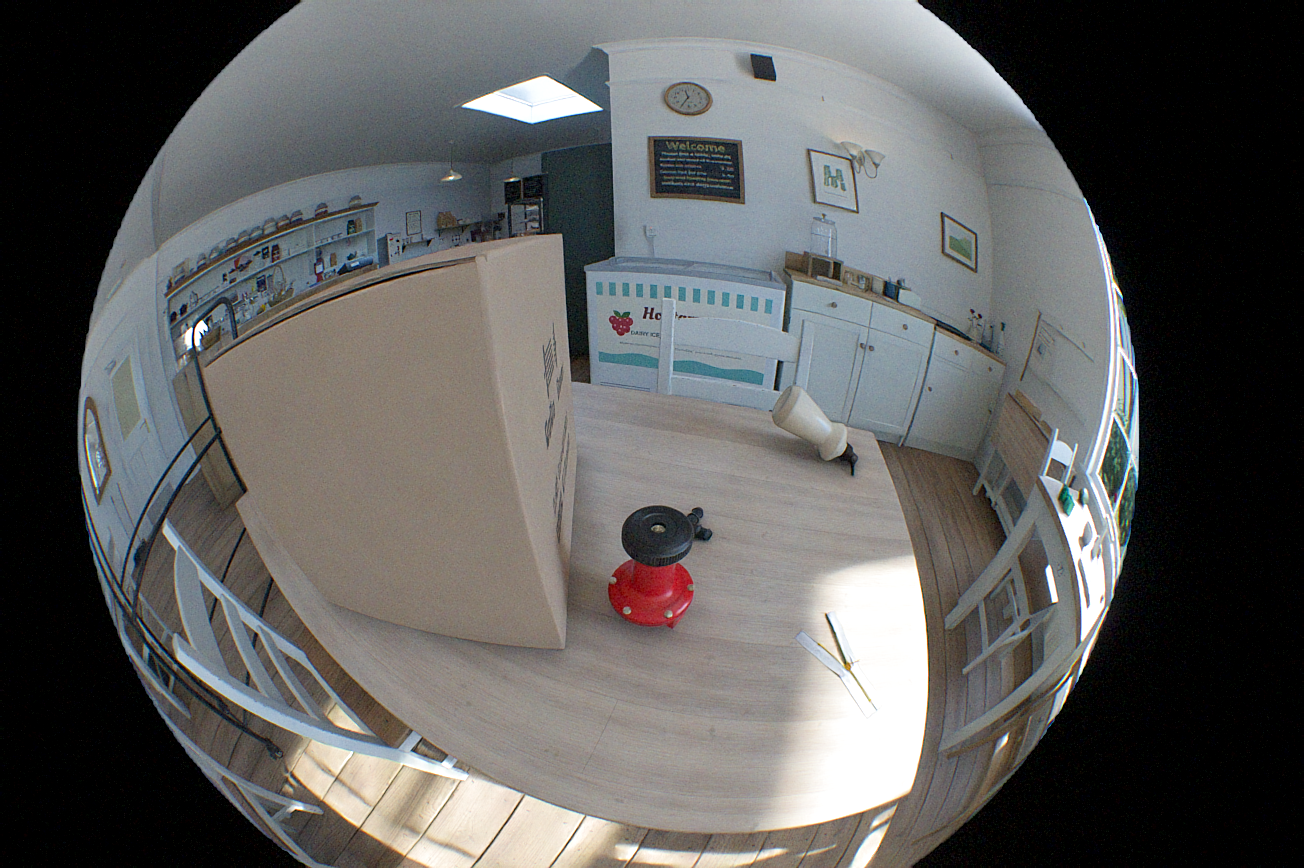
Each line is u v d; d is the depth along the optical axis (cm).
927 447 168.7
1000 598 58.9
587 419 64.4
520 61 136.2
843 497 44.1
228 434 15.9
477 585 23.2
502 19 66.8
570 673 26.9
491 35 84.7
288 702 46.8
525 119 298.1
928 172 94.4
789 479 48.7
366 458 17.2
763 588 33.7
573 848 32.3
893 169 112.4
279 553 33.1
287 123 63.3
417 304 13.2
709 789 15.1
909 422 164.5
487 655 27.9
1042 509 28.7
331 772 30.4
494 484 18.2
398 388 15.2
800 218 169.7
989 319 121.3
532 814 43.2
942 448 162.4
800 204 164.1
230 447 16.6
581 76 182.3
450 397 15.6
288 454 17.0
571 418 47.6
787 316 180.1
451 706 22.2
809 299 160.5
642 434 59.9
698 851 28.2
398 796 35.6
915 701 14.8
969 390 134.3
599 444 57.8
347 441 16.6
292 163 137.2
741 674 25.4
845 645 24.9
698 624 31.0
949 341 129.0
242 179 81.5
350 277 221.1
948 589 82.8
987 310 120.1
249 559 98.3
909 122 74.4
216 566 81.5
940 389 146.6
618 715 23.0
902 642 22.3
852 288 155.2
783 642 27.5
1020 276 62.9
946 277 133.4
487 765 17.2
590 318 192.5
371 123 160.2
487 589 23.4
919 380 149.4
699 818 12.3
